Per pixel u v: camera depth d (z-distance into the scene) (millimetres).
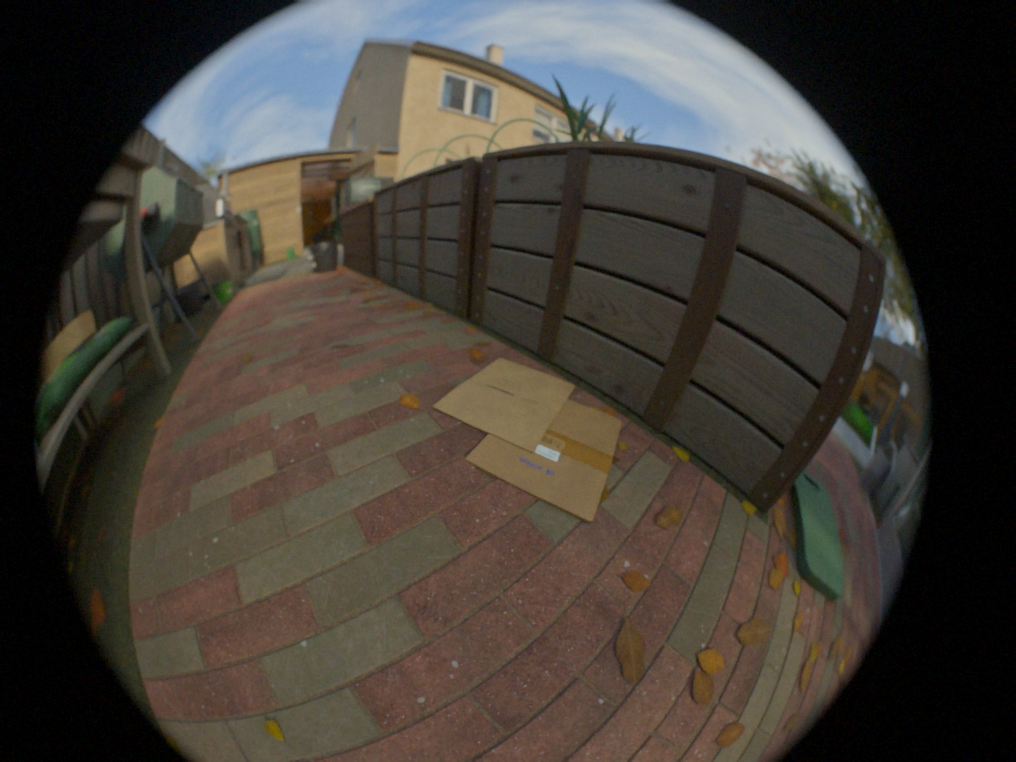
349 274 1749
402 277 1259
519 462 429
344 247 2006
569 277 572
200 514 264
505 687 186
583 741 129
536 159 481
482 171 611
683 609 238
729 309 326
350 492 358
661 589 265
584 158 393
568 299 605
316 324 880
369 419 488
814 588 172
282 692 132
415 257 1092
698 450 461
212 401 483
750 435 355
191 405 459
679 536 327
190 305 1172
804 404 245
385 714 149
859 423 873
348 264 2030
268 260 3698
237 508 295
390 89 3088
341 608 232
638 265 437
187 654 99
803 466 256
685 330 408
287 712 115
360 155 3273
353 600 243
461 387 579
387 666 193
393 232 1165
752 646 157
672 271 388
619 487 403
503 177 579
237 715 78
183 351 733
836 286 125
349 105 4813
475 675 196
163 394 482
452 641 224
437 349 736
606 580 283
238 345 745
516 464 425
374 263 1552
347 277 1649
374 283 1441
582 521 354
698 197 276
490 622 244
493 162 567
